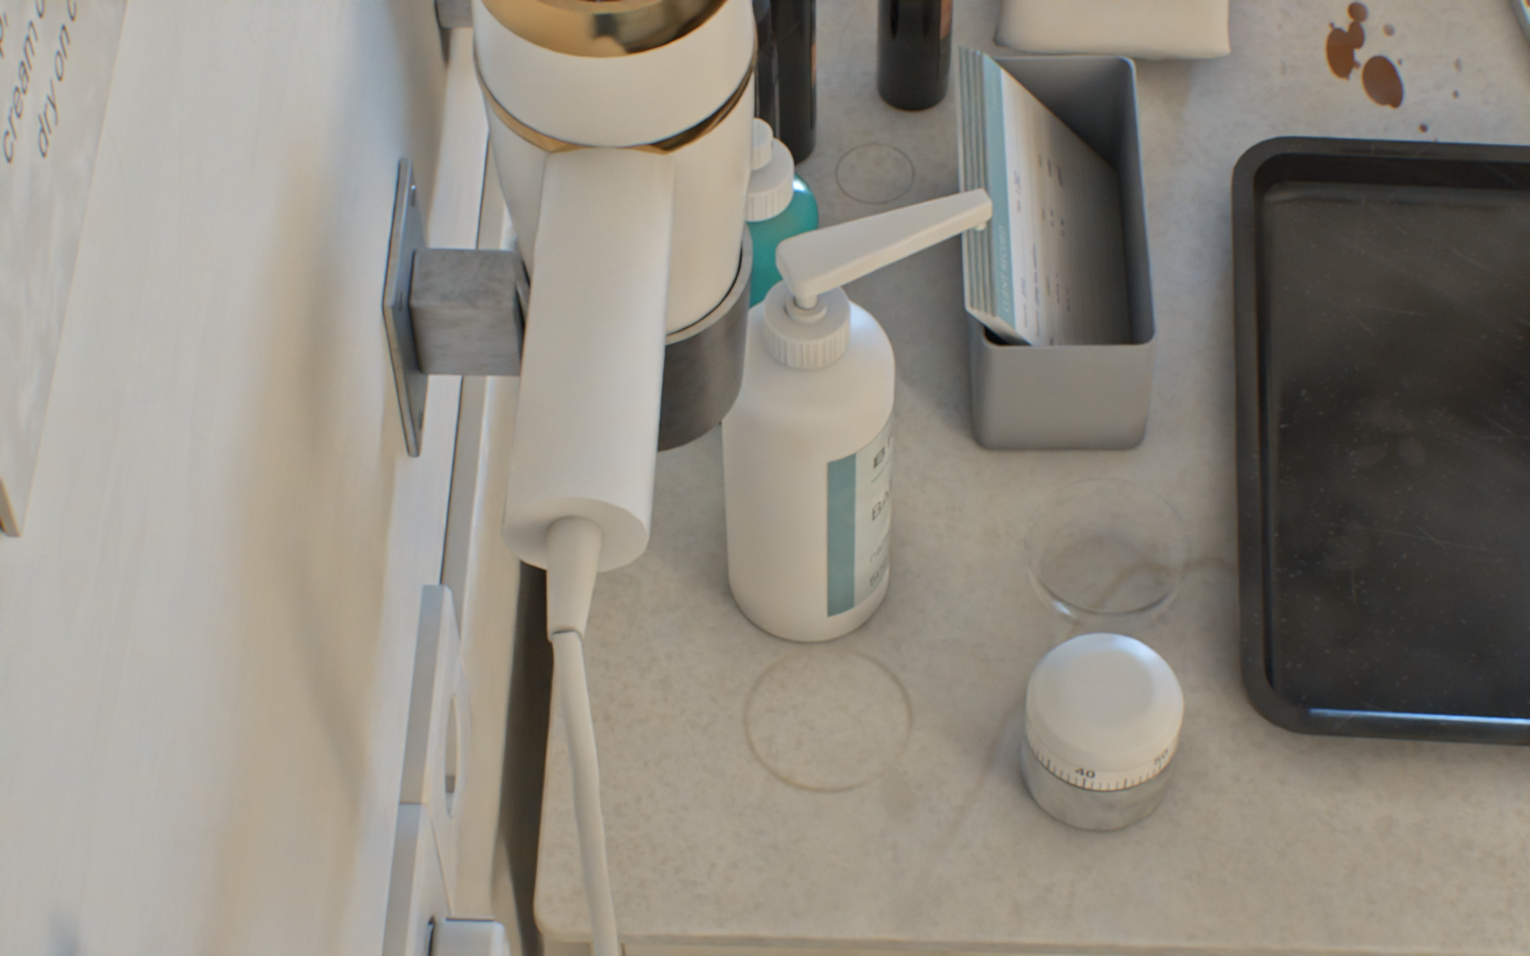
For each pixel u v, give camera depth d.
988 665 1.367
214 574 0.753
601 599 1.390
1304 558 1.392
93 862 0.640
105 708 0.647
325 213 0.896
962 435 1.435
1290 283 1.477
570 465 0.832
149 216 0.678
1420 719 1.319
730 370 1.040
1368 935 1.292
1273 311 1.468
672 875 1.314
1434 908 1.299
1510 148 1.491
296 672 0.864
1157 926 1.296
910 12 1.487
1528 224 1.494
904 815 1.327
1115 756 1.275
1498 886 1.304
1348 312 1.467
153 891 0.694
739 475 1.297
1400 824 1.321
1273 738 1.345
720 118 0.922
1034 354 1.371
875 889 1.308
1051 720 1.283
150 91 0.677
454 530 1.159
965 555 1.399
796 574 1.331
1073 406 1.401
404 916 1.034
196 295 0.727
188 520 0.723
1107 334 1.440
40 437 0.579
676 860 1.318
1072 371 1.380
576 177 0.907
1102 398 1.396
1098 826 1.316
